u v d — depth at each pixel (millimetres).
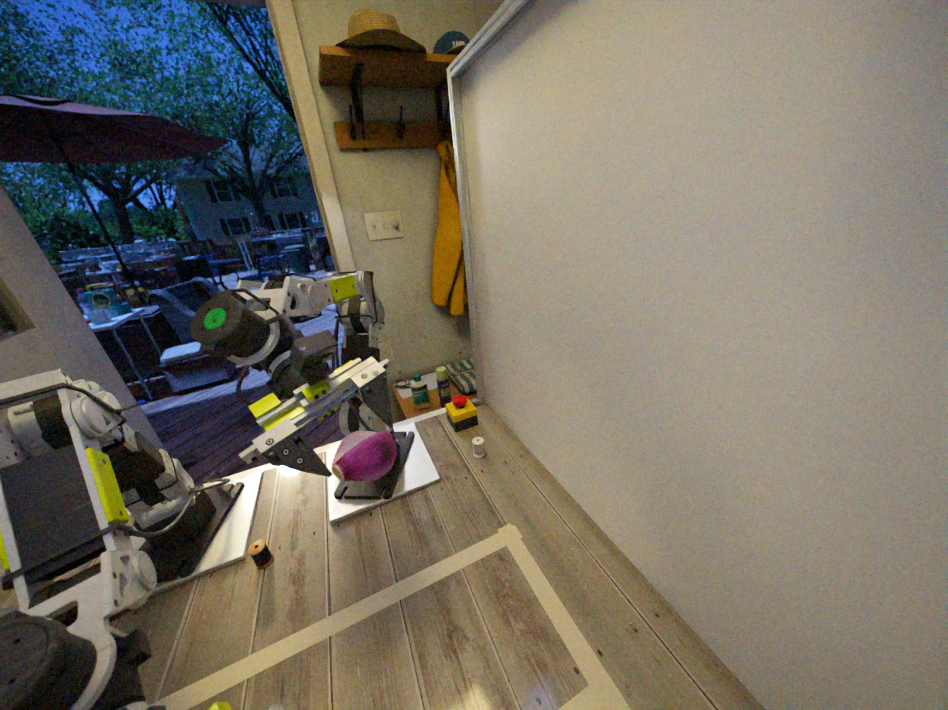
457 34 1159
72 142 4260
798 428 278
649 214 355
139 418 1467
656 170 336
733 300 300
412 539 605
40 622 219
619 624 459
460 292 1607
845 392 246
